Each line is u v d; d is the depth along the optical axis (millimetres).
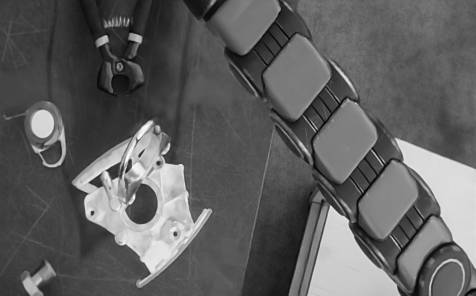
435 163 1425
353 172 893
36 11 1338
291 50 865
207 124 1325
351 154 887
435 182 1422
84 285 1307
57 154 1322
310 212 2058
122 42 1334
